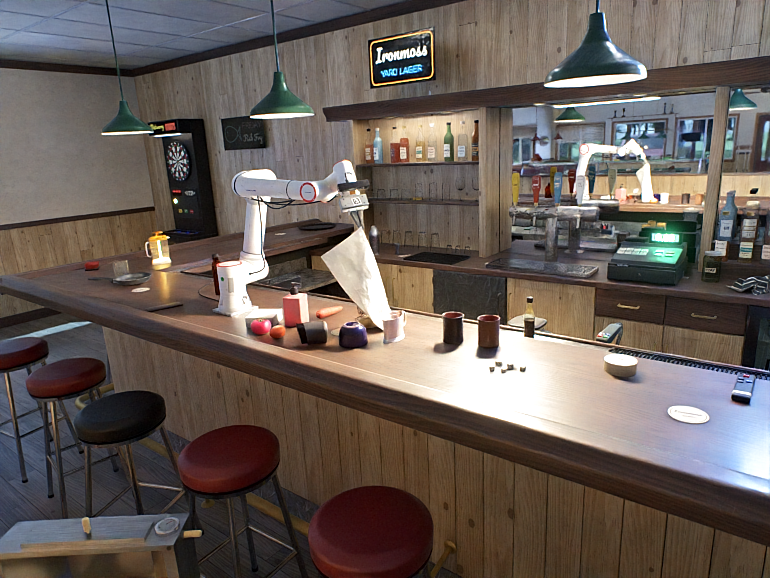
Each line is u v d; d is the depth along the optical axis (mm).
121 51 5777
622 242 3488
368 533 1471
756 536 1022
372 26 4609
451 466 2003
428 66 4003
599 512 1677
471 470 1950
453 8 4129
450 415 1421
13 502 2946
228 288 2446
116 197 6989
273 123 5613
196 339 2112
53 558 1768
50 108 6267
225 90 5950
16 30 4630
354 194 2143
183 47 5733
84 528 1670
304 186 2134
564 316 3538
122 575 1824
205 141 6329
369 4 4393
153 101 6836
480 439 1363
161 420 2345
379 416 1571
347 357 1890
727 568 1480
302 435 2522
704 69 3002
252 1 4135
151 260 3886
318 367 1733
